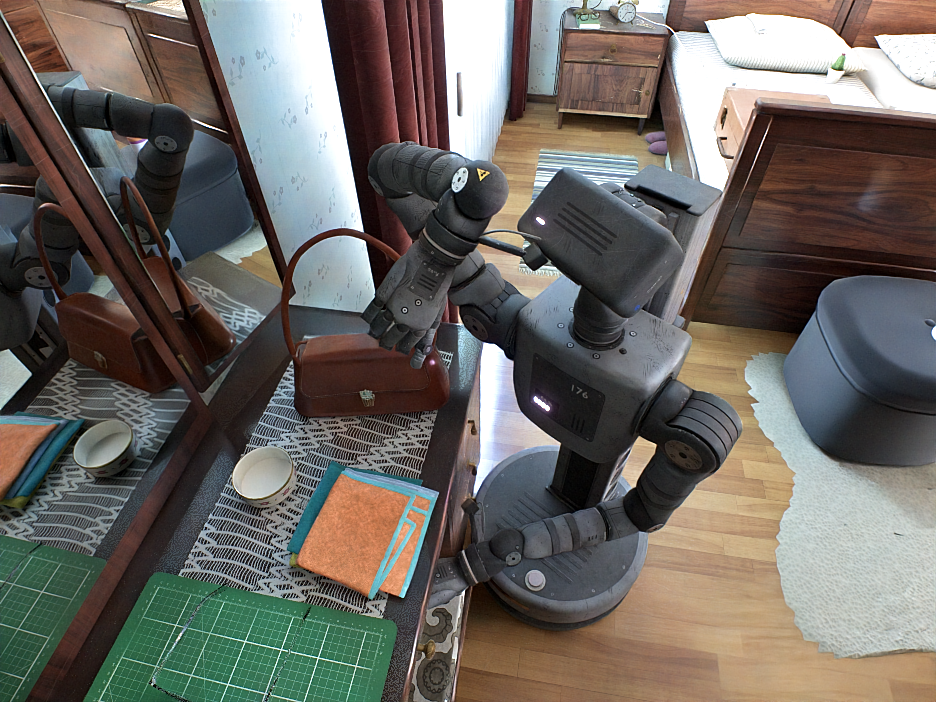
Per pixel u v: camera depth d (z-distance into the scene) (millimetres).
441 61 1117
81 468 619
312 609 682
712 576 1415
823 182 1496
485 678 1260
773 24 2538
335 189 1393
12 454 528
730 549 1464
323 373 846
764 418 1753
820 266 1705
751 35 2533
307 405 882
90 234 597
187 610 680
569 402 780
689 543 1478
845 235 1604
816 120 1380
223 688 619
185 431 809
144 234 664
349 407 884
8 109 483
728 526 1510
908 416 1413
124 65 576
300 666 636
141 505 729
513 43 2945
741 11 2869
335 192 1396
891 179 1450
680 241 697
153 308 713
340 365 841
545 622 1256
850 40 2868
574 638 1317
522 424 1761
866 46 2870
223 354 864
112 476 669
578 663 1279
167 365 757
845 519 1507
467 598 1012
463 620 985
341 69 747
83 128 555
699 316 1955
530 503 1336
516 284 2243
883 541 1458
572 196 598
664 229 533
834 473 1611
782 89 2326
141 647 649
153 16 591
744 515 1531
